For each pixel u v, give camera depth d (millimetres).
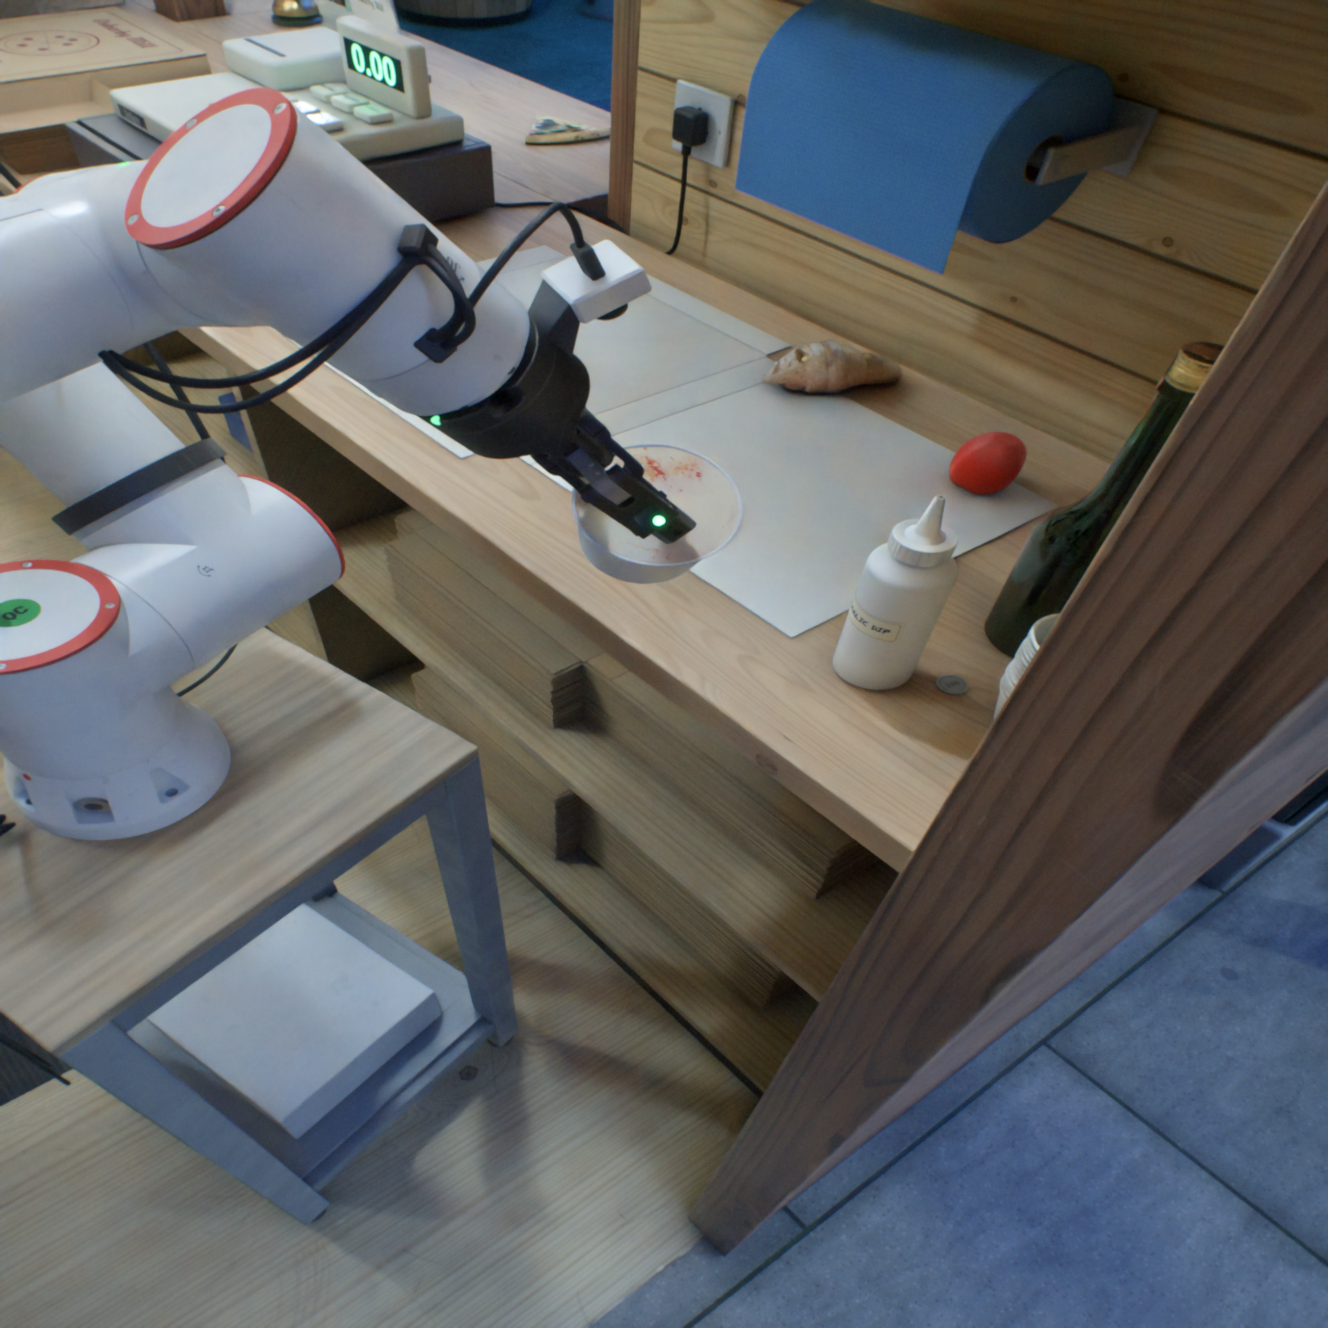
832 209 923
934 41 826
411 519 1384
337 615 1680
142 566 709
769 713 795
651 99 1251
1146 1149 1455
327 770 840
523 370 486
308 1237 1338
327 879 814
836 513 965
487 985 1279
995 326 1089
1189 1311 1318
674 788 1236
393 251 412
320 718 877
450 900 1104
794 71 880
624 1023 1552
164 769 771
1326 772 1487
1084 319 1014
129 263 431
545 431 514
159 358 752
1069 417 1087
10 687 646
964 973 492
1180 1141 1464
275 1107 1219
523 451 524
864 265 1165
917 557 697
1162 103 858
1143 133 866
